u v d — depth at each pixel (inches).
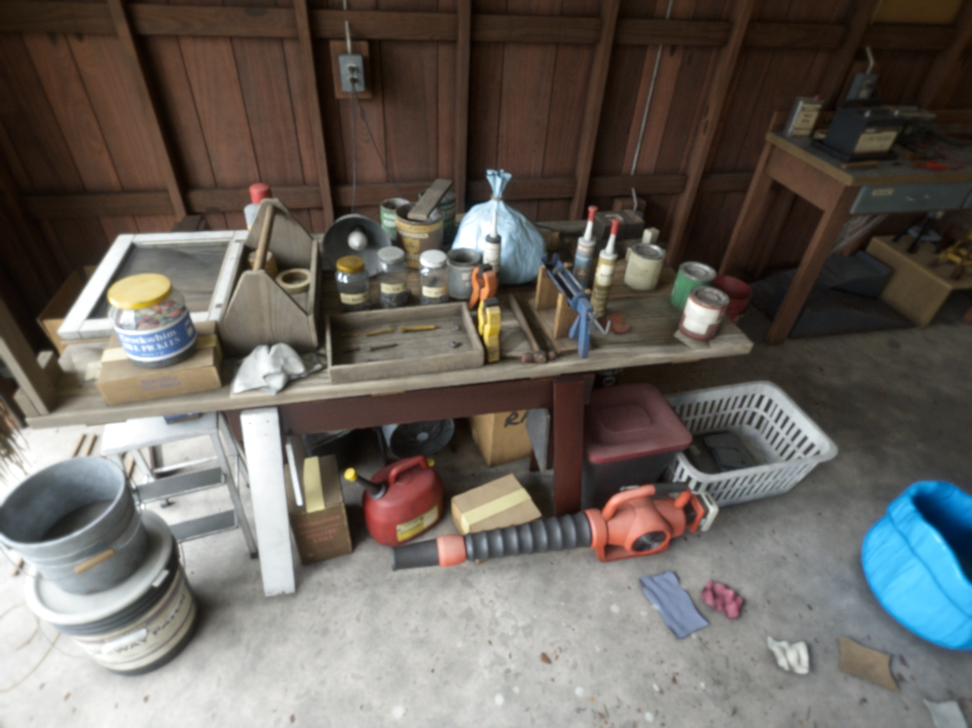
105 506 55.19
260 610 66.07
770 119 110.30
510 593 69.41
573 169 107.79
